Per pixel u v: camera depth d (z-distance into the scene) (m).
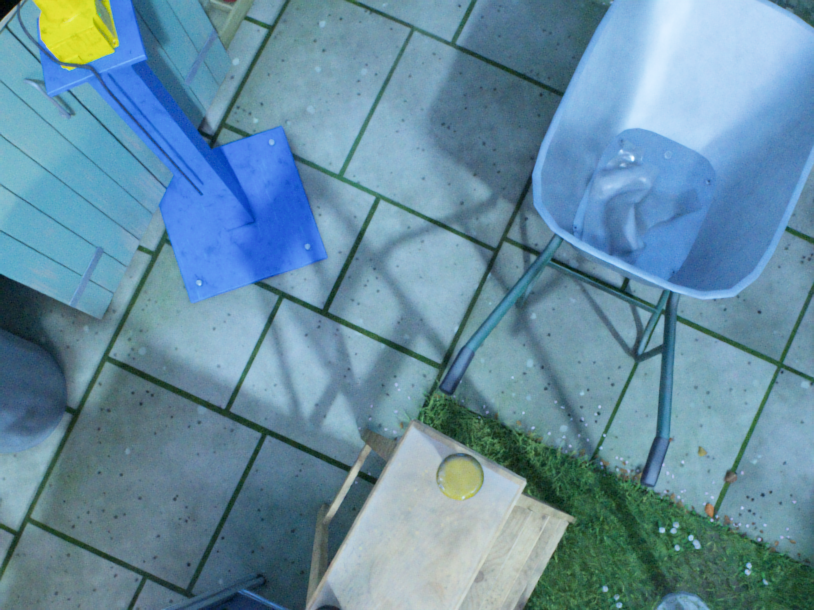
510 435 1.764
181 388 1.750
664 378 1.315
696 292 1.198
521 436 1.765
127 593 1.723
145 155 1.585
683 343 1.785
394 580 0.651
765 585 1.760
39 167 1.290
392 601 0.650
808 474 1.776
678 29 1.313
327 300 1.771
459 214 1.788
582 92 1.252
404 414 1.760
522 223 1.791
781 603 1.758
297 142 1.788
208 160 1.454
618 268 1.316
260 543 1.736
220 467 1.744
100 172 1.465
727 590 1.757
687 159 1.463
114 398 1.746
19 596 1.717
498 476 0.658
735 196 1.397
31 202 1.313
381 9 1.810
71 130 1.325
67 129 1.313
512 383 1.770
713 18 1.279
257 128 1.787
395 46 1.806
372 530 0.653
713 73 1.354
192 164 1.427
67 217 1.431
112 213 1.566
